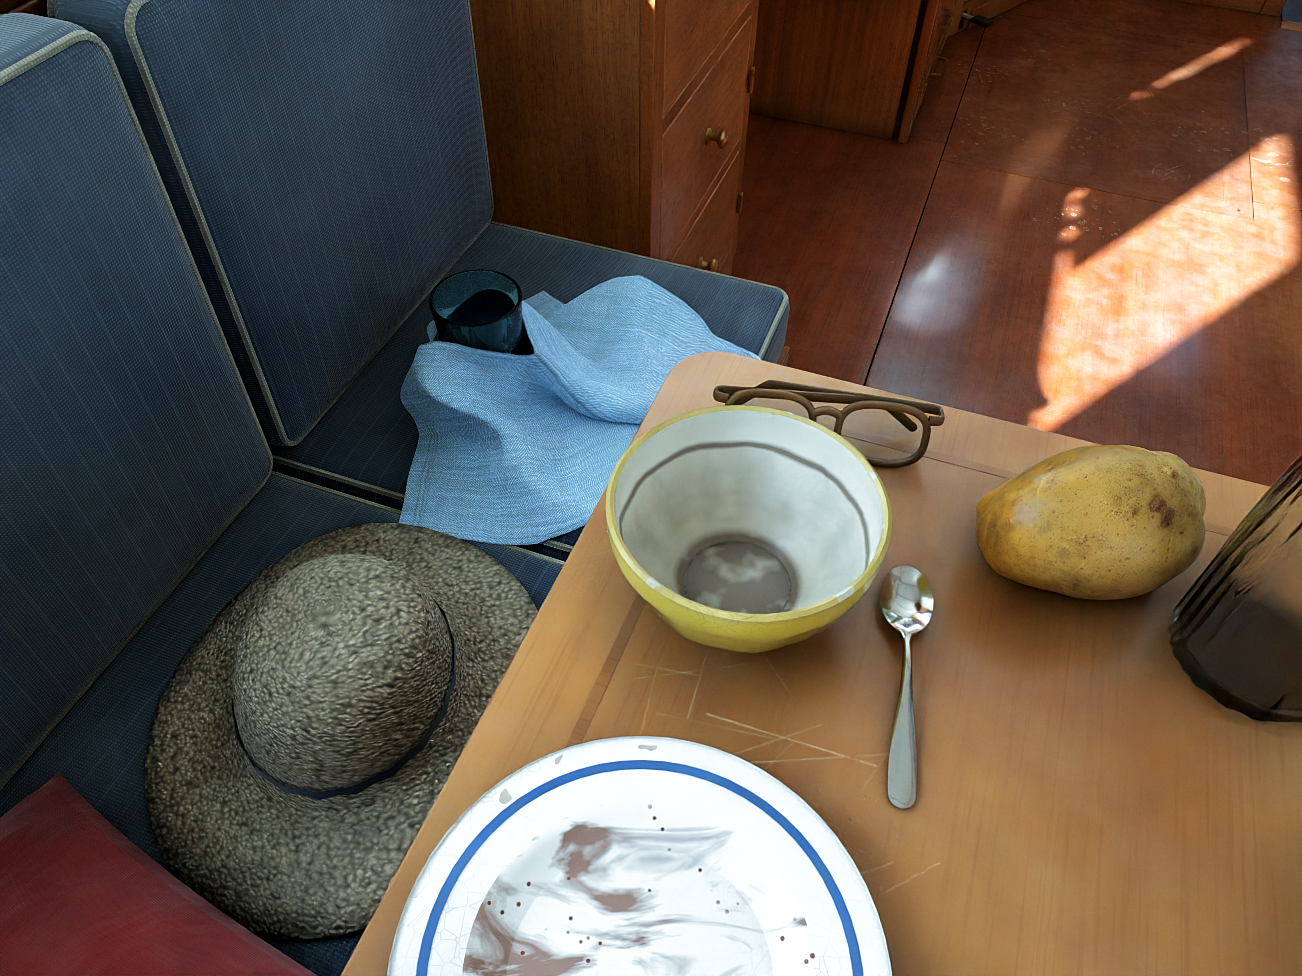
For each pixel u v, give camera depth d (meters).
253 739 0.681
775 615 0.417
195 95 0.720
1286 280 1.921
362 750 0.678
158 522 0.804
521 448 0.915
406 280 1.071
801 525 0.518
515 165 1.293
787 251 1.964
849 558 0.485
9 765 0.729
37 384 0.656
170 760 0.740
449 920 0.390
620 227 1.304
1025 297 1.874
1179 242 2.004
